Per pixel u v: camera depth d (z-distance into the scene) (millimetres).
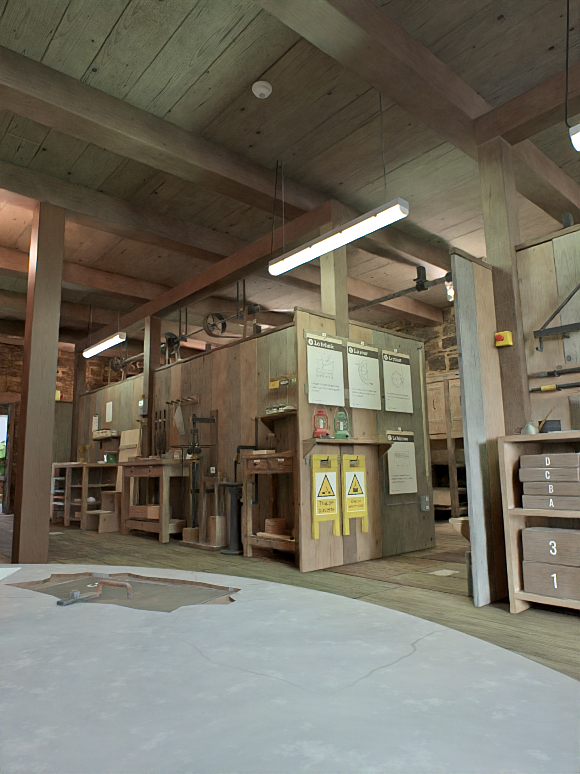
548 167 4149
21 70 3030
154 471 5546
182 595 721
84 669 435
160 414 6320
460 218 5218
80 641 509
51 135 3807
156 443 6440
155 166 3807
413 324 8533
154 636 522
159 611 639
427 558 4088
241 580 786
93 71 3204
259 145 3989
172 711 356
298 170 4331
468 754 294
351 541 3949
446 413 6822
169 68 3199
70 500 7276
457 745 304
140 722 341
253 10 2800
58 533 6239
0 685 403
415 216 5162
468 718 337
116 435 7188
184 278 6709
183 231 5128
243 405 5114
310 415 3837
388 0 2749
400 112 3637
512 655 449
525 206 4992
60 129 3367
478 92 3451
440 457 7236
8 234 5365
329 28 2631
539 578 2435
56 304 4234
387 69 2913
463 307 2882
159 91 3393
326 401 3931
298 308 3893
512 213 3172
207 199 4771
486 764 284
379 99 3506
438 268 5865
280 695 379
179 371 6159
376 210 3260
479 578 2636
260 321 7937
